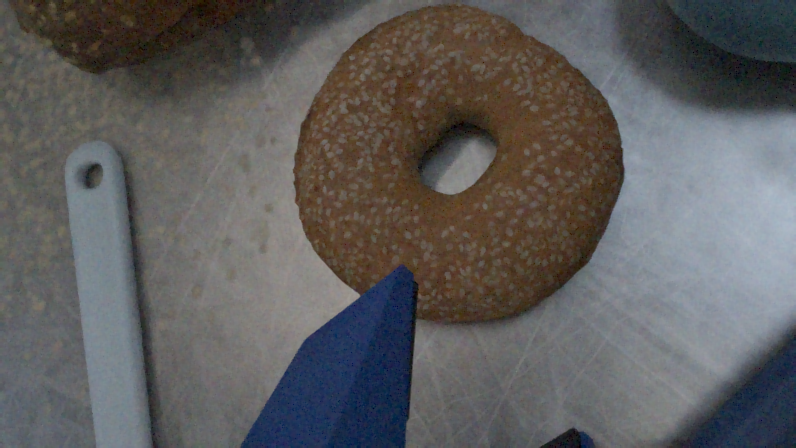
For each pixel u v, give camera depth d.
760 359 0.222
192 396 0.250
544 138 0.217
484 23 0.228
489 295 0.215
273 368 0.247
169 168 0.263
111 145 0.262
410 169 0.229
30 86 0.276
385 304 0.119
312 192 0.226
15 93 0.277
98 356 0.249
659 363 0.227
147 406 0.248
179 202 0.260
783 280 0.224
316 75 0.258
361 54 0.229
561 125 0.216
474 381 0.235
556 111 0.219
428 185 0.246
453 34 0.226
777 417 0.198
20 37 0.280
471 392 0.235
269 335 0.248
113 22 0.228
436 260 0.214
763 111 0.231
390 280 0.130
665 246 0.231
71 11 0.223
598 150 0.215
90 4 0.222
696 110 0.235
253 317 0.250
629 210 0.234
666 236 0.231
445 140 0.247
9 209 0.271
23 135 0.274
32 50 0.278
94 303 0.252
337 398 0.099
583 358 0.230
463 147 0.246
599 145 0.216
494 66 0.224
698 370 0.224
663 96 0.237
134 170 0.264
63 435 0.256
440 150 0.247
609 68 0.241
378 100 0.225
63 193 0.268
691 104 0.235
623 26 0.242
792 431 0.197
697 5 0.202
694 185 0.232
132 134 0.267
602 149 0.216
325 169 0.224
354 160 0.223
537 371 0.232
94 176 0.267
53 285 0.264
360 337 0.115
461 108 0.231
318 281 0.248
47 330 0.262
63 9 0.223
